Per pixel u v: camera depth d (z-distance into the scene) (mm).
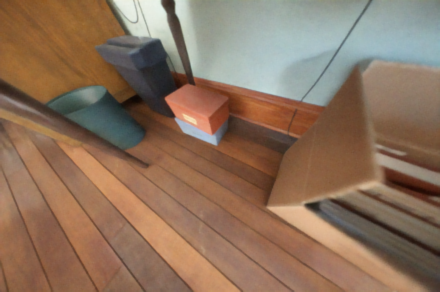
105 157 612
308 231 340
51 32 472
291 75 440
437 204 234
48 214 457
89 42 566
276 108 565
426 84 208
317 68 386
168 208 449
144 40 484
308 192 206
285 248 363
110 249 383
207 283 327
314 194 182
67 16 489
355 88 193
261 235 385
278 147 596
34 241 406
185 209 443
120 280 339
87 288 332
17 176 568
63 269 359
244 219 415
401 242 210
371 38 290
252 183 491
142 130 679
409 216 229
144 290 326
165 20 524
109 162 591
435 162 274
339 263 338
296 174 311
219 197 464
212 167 546
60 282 342
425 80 205
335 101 260
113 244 390
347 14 281
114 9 621
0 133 776
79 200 484
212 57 547
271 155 569
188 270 344
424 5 230
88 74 603
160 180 519
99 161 598
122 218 436
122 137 567
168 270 346
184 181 511
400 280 220
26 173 576
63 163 602
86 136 318
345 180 128
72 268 359
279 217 413
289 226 396
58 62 513
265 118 651
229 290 317
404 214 232
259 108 618
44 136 736
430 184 264
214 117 439
